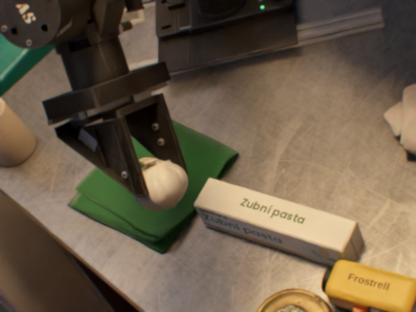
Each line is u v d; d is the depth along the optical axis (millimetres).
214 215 1184
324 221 1123
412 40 1294
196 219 1234
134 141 1317
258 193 1171
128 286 1207
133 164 924
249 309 1142
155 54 1415
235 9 1357
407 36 1300
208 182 1201
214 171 1252
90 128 945
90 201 1286
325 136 1248
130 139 918
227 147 1270
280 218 1142
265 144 1268
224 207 1174
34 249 1707
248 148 1272
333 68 1306
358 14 1318
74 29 888
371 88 1270
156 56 1412
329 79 1298
